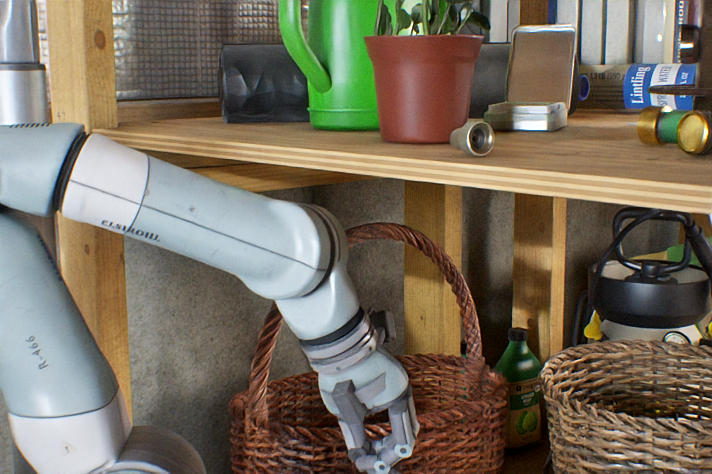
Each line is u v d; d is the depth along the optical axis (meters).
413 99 0.849
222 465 1.540
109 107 1.123
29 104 0.902
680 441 1.107
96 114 1.114
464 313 1.442
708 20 0.978
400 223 1.732
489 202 1.881
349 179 1.377
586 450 1.174
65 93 1.139
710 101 0.980
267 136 0.975
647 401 1.496
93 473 0.772
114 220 0.754
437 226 1.527
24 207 0.744
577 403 1.166
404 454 0.841
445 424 1.285
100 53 1.108
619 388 1.409
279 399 1.414
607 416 1.136
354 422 0.802
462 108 0.865
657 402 1.494
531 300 1.832
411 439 0.838
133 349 1.411
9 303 0.747
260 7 1.621
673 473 1.406
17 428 0.770
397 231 1.341
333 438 1.212
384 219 1.705
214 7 1.562
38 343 0.755
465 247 1.852
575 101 1.236
